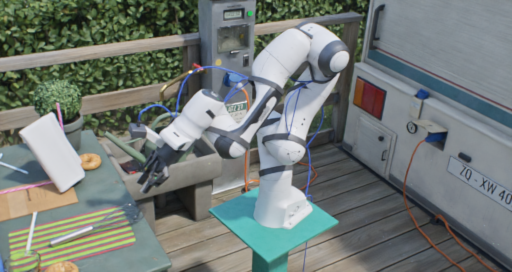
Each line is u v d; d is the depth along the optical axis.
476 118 2.524
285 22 2.860
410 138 2.858
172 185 2.449
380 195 2.974
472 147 2.500
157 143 1.402
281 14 4.589
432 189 2.799
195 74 2.657
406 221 2.772
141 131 1.352
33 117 2.342
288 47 1.414
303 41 1.423
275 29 2.777
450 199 2.702
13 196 1.603
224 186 2.945
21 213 1.532
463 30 2.473
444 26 2.565
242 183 2.995
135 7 4.221
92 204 1.592
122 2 4.184
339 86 3.298
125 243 1.440
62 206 1.577
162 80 4.431
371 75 3.021
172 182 2.440
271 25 2.798
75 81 4.275
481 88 2.459
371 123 3.114
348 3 5.333
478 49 2.424
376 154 3.122
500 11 2.281
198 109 1.376
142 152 2.698
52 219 1.520
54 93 1.709
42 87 1.719
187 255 2.461
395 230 2.700
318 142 3.433
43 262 1.361
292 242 1.702
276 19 4.567
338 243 2.589
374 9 2.971
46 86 1.720
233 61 2.575
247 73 2.656
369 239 2.627
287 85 5.155
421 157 2.817
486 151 2.434
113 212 1.502
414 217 2.806
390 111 2.949
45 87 1.714
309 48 1.450
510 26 2.255
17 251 1.393
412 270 2.442
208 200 2.658
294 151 1.548
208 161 2.496
